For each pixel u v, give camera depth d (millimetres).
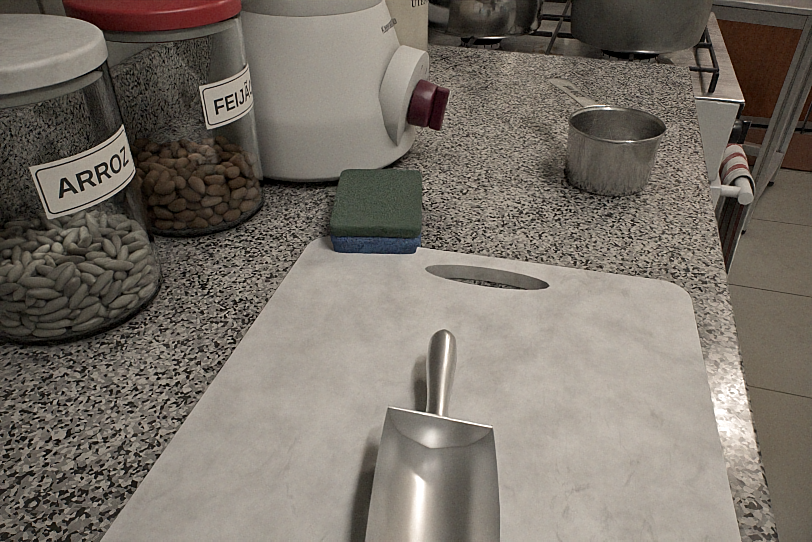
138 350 385
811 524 1298
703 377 354
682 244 487
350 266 439
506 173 585
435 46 916
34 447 325
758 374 1645
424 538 271
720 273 456
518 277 435
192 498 288
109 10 393
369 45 526
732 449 328
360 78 525
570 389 345
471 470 293
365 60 525
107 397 353
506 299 410
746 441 332
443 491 288
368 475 298
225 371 354
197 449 310
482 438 302
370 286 420
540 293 415
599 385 347
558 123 684
